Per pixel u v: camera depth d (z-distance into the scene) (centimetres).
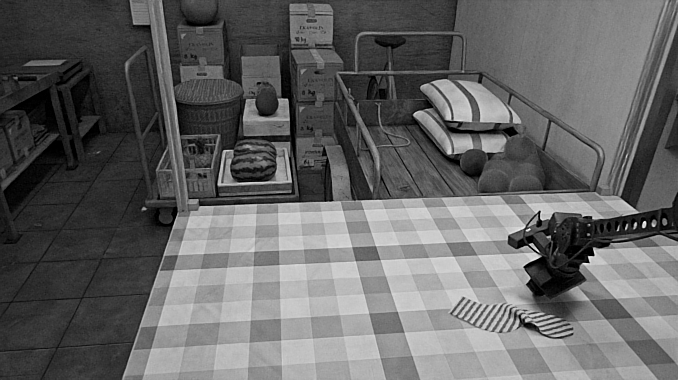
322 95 318.2
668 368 97.0
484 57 338.4
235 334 103.2
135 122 241.7
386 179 219.6
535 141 276.6
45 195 304.5
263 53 380.3
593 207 154.4
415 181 218.3
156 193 268.2
